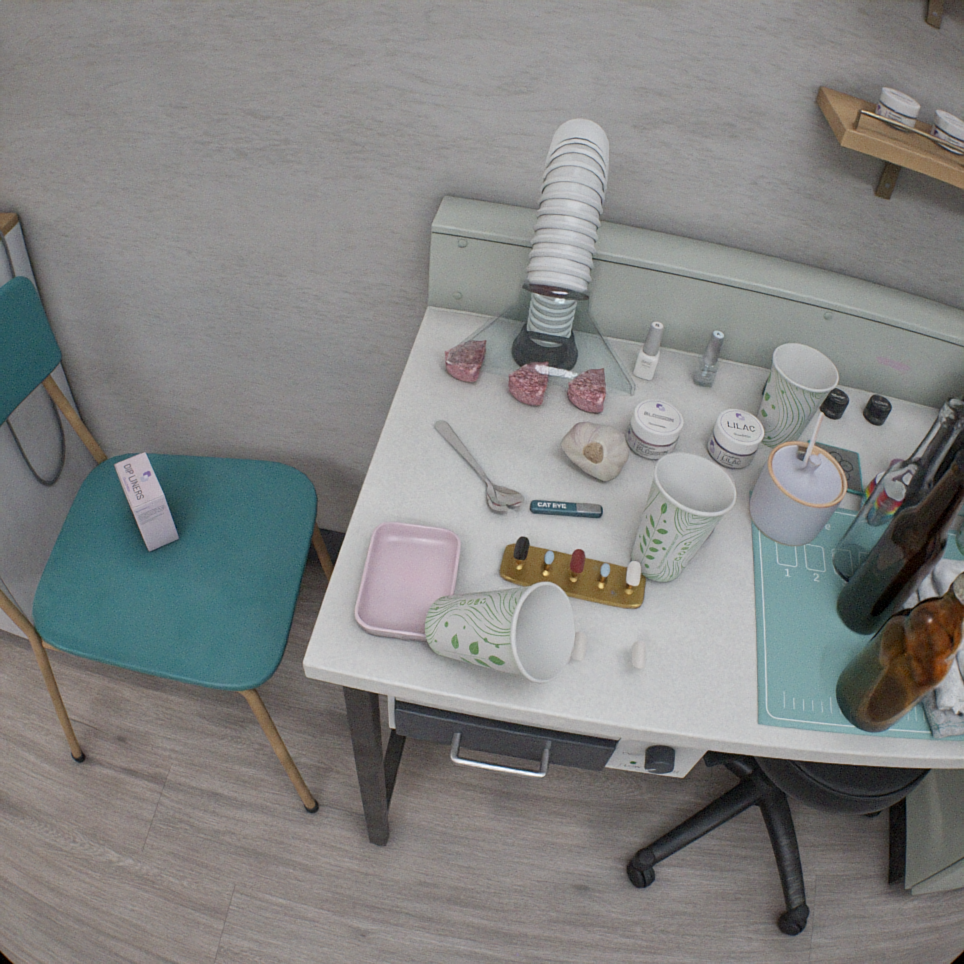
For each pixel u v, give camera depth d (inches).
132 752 52.13
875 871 48.99
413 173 37.77
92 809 48.61
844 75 29.43
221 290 45.40
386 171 37.91
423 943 45.40
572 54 31.79
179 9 32.00
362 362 47.89
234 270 44.12
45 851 45.54
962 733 25.27
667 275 36.04
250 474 47.16
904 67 28.09
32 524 51.70
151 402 54.10
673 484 29.34
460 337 38.53
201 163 38.91
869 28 27.24
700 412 36.34
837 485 30.27
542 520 31.45
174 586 41.63
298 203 40.09
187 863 47.21
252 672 38.94
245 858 48.10
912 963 42.53
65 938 41.06
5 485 47.50
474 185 37.75
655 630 28.43
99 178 40.28
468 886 48.36
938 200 32.61
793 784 37.00
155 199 41.02
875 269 36.49
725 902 47.99
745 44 29.66
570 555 30.08
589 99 33.30
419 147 36.63
